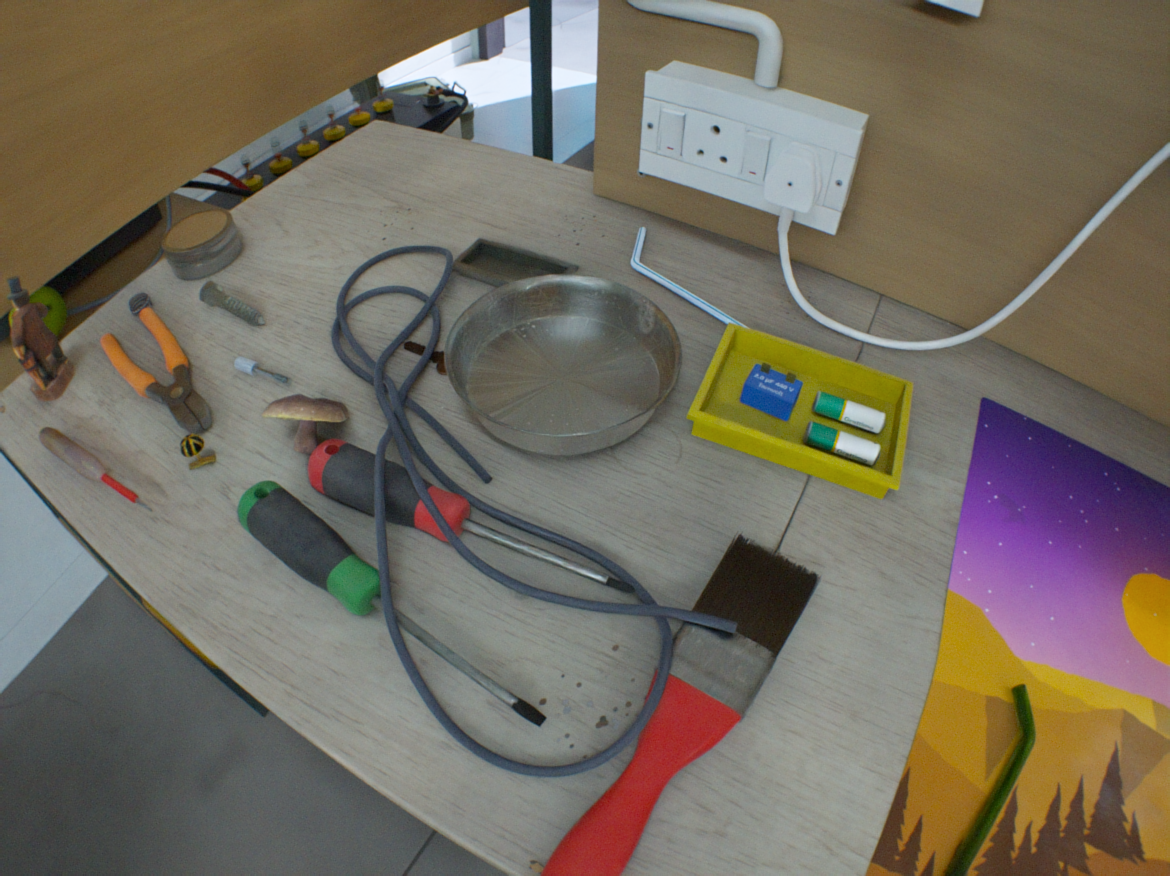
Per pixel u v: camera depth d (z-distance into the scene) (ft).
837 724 1.062
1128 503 1.349
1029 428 1.497
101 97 1.688
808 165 1.424
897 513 1.340
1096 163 1.228
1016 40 1.158
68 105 1.606
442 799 0.979
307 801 3.367
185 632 1.134
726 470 1.405
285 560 1.179
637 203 2.019
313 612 1.178
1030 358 1.658
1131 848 0.875
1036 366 1.648
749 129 1.515
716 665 1.081
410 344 1.617
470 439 1.444
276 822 3.267
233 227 1.829
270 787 3.396
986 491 1.373
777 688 1.107
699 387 1.554
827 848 0.927
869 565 1.262
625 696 1.100
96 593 4.093
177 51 1.845
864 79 1.418
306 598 1.195
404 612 1.187
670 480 1.386
